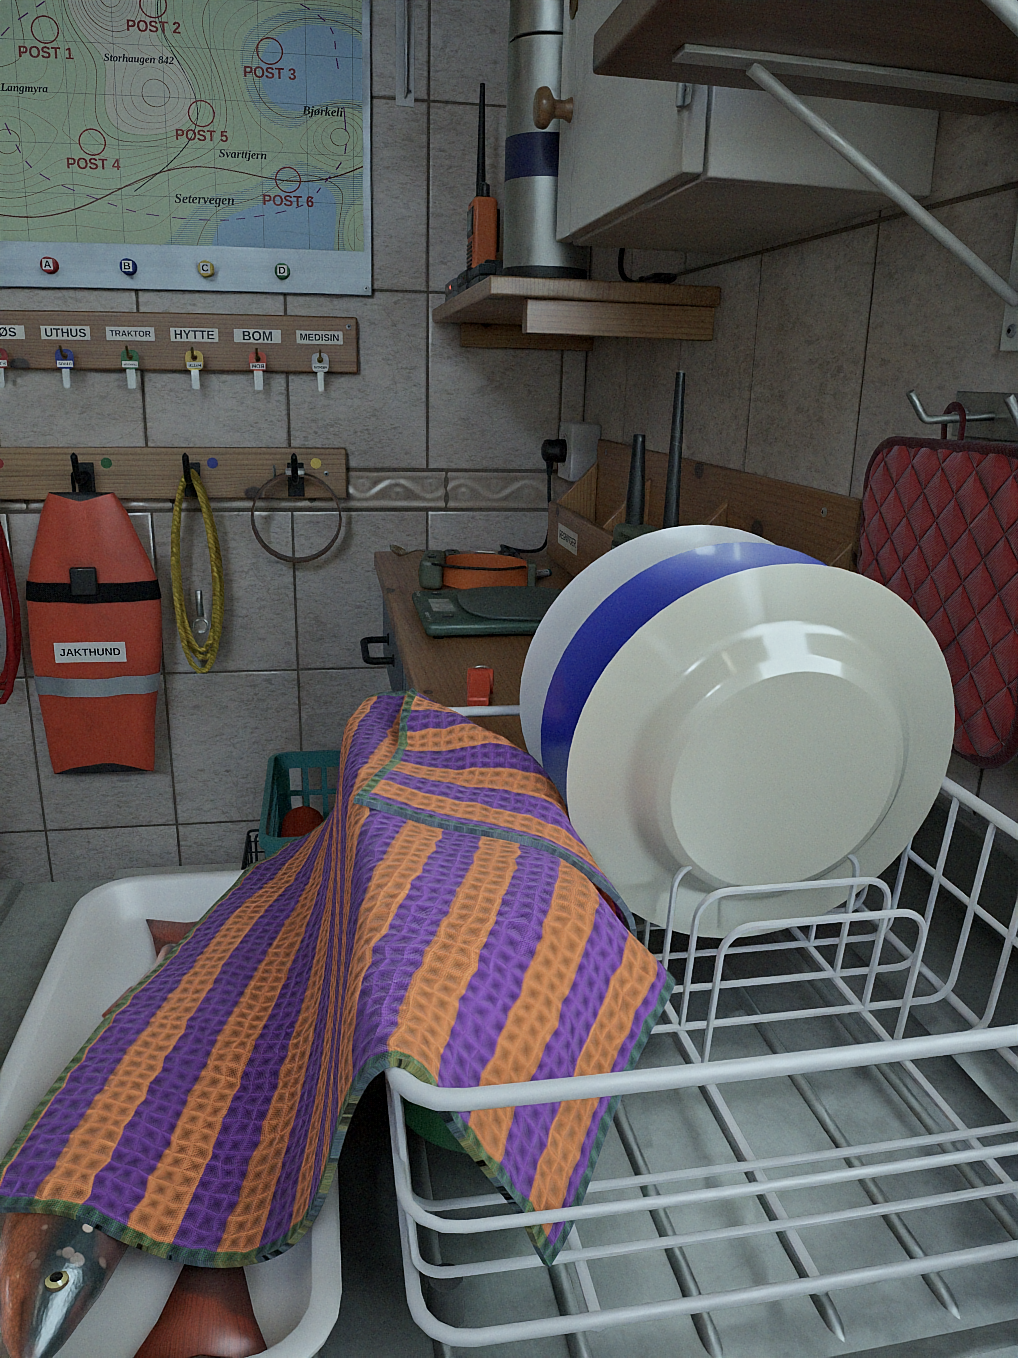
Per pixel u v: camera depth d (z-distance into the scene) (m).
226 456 1.447
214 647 1.496
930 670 0.474
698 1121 0.441
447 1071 0.296
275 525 1.508
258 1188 0.363
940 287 0.644
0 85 1.259
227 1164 0.375
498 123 1.398
